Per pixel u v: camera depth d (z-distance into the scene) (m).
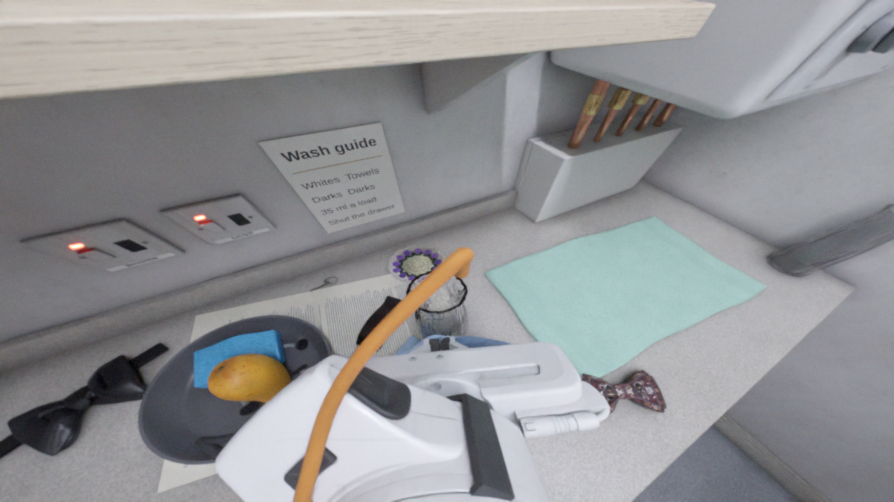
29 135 0.231
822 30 0.211
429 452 0.092
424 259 0.569
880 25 0.221
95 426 0.357
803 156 0.539
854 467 0.778
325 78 0.296
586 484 0.341
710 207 0.718
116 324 0.419
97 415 0.366
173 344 0.432
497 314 0.495
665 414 0.398
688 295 0.538
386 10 0.111
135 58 0.090
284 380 0.364
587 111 0.446
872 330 0.594
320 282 0.523
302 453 0.095
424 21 0.119
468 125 0.440
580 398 0.170
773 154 0.571
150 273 0.392
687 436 0.381
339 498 0.090
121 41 0.086
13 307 0.341
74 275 0.344
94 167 0.267
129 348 0.425
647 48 0.296
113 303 0.404
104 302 0.396
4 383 0.386
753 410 0.946
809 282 0.580
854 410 0.702
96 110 0.237
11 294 0.328
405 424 0.098
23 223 0.278
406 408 0.105
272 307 0.483
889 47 0.230
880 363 0.612
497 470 0.090
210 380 0.307
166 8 0.091
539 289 0.531
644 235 0.649
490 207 0.654
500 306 0.506
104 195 0.290
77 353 0.417
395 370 0.197
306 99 0.304
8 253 0.293
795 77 0.245
